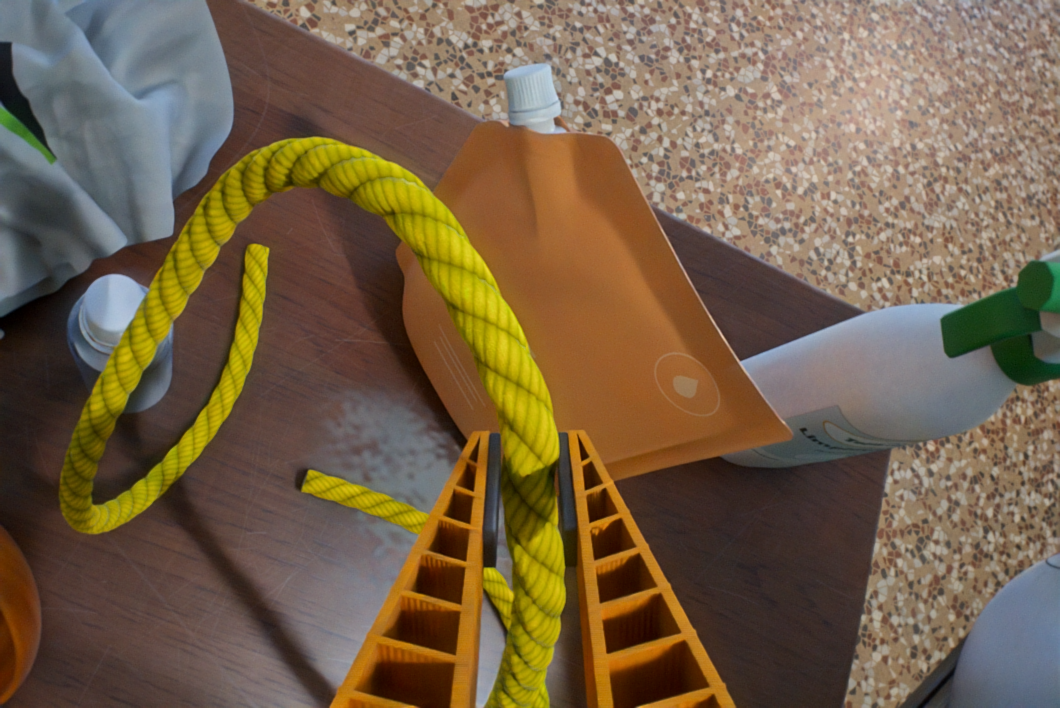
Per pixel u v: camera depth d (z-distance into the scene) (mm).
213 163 430
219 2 449
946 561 1453
